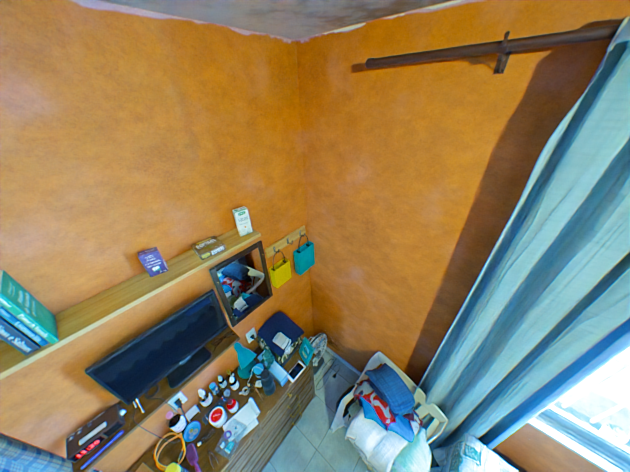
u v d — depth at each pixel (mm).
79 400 957
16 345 645
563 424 1242
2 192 627
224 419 1404
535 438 1323
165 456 1292
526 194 750
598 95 580
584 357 923
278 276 1641
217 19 835
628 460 1107
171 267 1002
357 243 1556
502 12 697
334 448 1930
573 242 748
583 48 633
